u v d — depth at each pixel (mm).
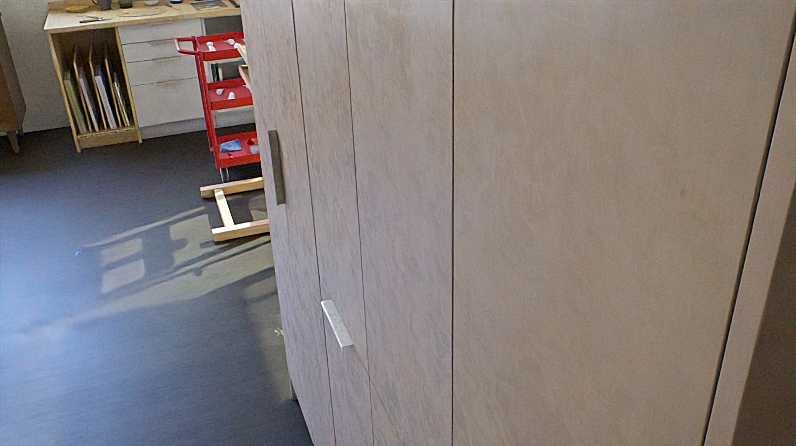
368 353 1271
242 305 3174
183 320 3093
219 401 2646
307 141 1440
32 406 2658
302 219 1672
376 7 866
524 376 659
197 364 2834
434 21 704
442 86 716
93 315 3149
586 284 526
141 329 3047
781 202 342
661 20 398
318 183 1414
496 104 610
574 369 567
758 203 356
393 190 942
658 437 475
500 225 647
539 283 596
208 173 4412
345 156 1159
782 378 396
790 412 413
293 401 2632
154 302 3219
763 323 370
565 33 490
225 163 4170
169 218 3915
